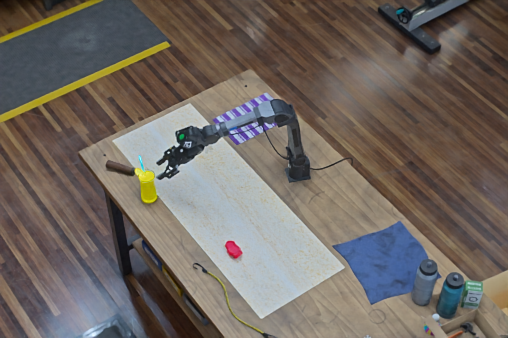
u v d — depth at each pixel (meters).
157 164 3.676
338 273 3.528
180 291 4.163
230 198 3.769
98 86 5.439
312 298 3.453
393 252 3.593
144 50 5.644
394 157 5.076
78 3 5.945
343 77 5.495
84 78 5.479
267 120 3.510
